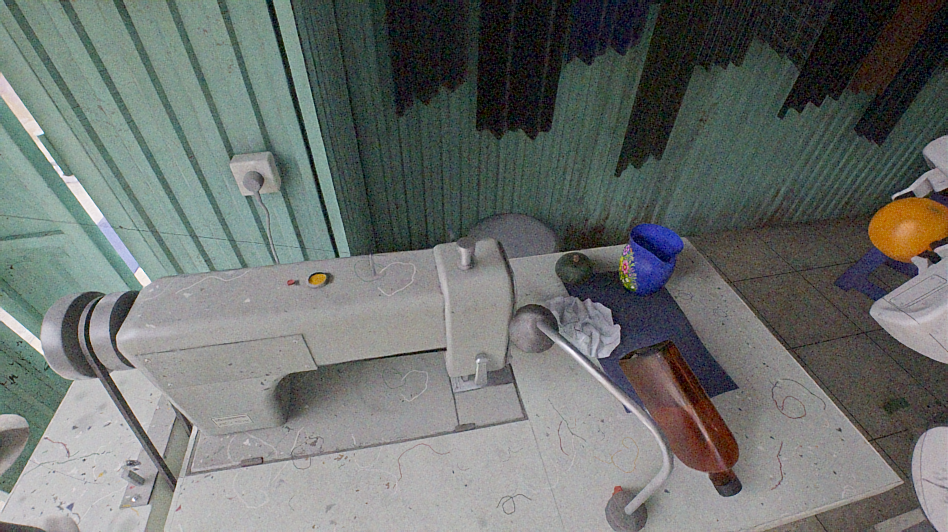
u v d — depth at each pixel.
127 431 0.561
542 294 0.776
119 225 0.808
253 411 0.523
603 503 0.502
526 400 0.612
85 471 0.517
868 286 1.751
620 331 0.709
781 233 2.166
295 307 0.429
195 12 0.607
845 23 1.334
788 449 0.549
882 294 1.713
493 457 0.547
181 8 0.599
